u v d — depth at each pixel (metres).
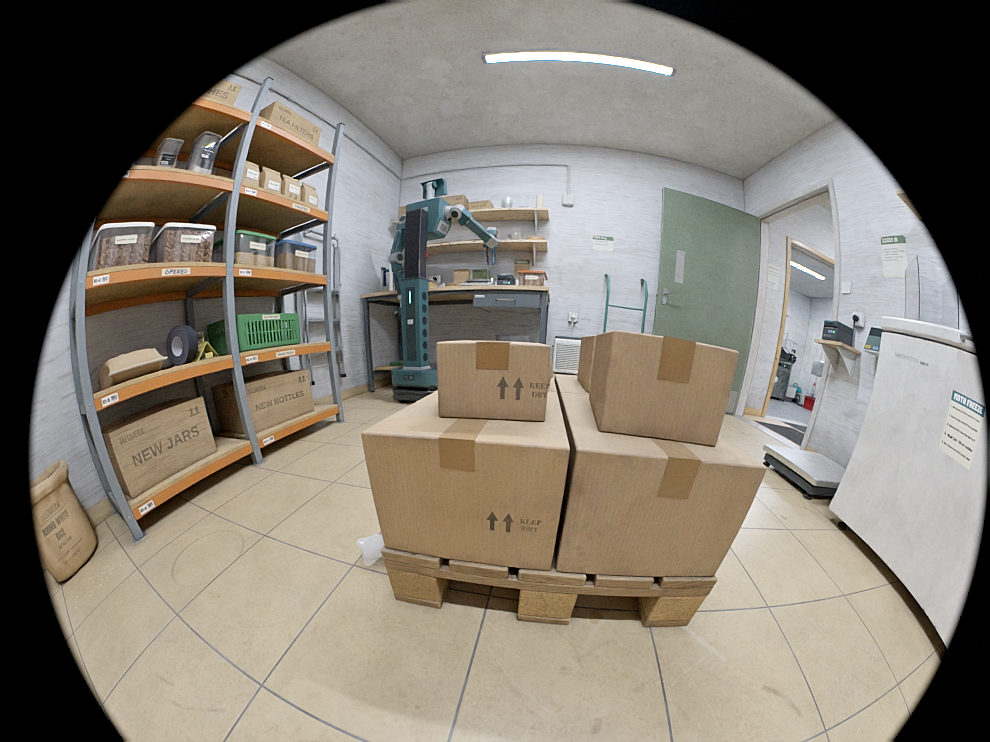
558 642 0.448
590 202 2.001
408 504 0.409
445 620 0.482
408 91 0.975
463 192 2.105
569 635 0.461
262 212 0.804
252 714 0.236
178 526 0.570
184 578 0.419
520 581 0.440
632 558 0.402
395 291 2.004
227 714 0.215
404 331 1.821
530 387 0.412
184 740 0.127
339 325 1.867
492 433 0.378
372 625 0.451
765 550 0.639
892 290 0.513
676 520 0.365
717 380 0.335
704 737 0.254
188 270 0.499
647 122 1.204
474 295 1.958
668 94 0.807
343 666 0.365
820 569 0.528
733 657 0.374
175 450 0.641
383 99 1.009
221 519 0.649
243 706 0.241
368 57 0.522
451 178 2.044
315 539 0.647
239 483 0.853
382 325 2.508
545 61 0.726
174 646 0.266
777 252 1.765
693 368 0.338
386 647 0.414
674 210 1.689
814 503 0.862
